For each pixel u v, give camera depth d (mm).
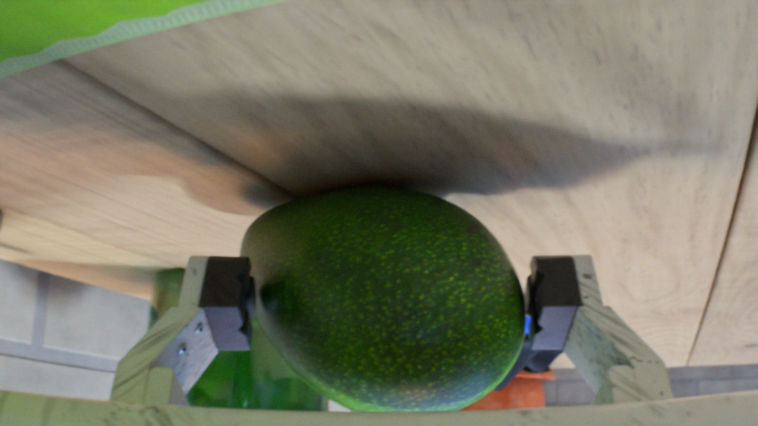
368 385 159
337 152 168
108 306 485
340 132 155
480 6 101
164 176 194
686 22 98
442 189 191
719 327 470
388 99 136
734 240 224
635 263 269
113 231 272
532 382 885
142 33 112
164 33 113
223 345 170
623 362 148
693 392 1766
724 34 100
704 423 126
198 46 118
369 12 105
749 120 130
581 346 162
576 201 193
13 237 304
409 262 156
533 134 148
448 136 153
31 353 413
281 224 184
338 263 161
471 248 160
